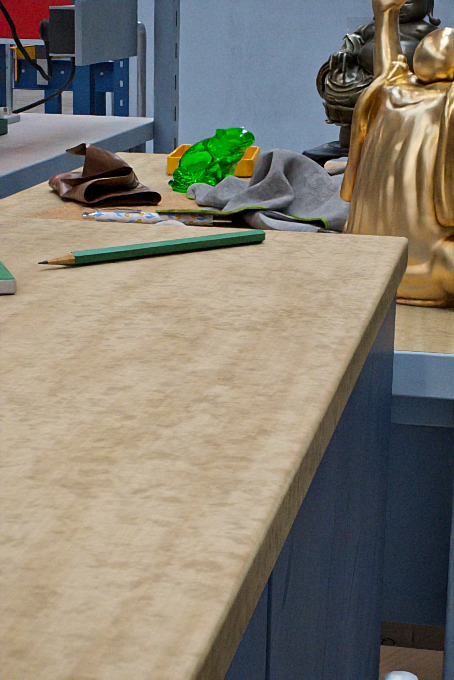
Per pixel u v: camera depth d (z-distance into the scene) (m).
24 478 0.448
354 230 1.116
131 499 0.432
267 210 1.359
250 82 3.901
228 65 3.901
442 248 1.061
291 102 3.892
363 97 1.135
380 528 0.880
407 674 0.513
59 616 0.352
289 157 1.401
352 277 0.761
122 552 0.392
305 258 0.810
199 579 0.376
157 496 0.435
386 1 1.137
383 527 0.903
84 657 0.331
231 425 0.505
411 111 1.077
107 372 0.569
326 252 0.829
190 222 1.388
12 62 8.033
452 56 1.082
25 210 1.481
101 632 0.344
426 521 1.119
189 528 0.410
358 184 1.116
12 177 1.771
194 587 0.371
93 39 2.177
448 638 1.062
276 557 0.435
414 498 1.116
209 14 3.881
